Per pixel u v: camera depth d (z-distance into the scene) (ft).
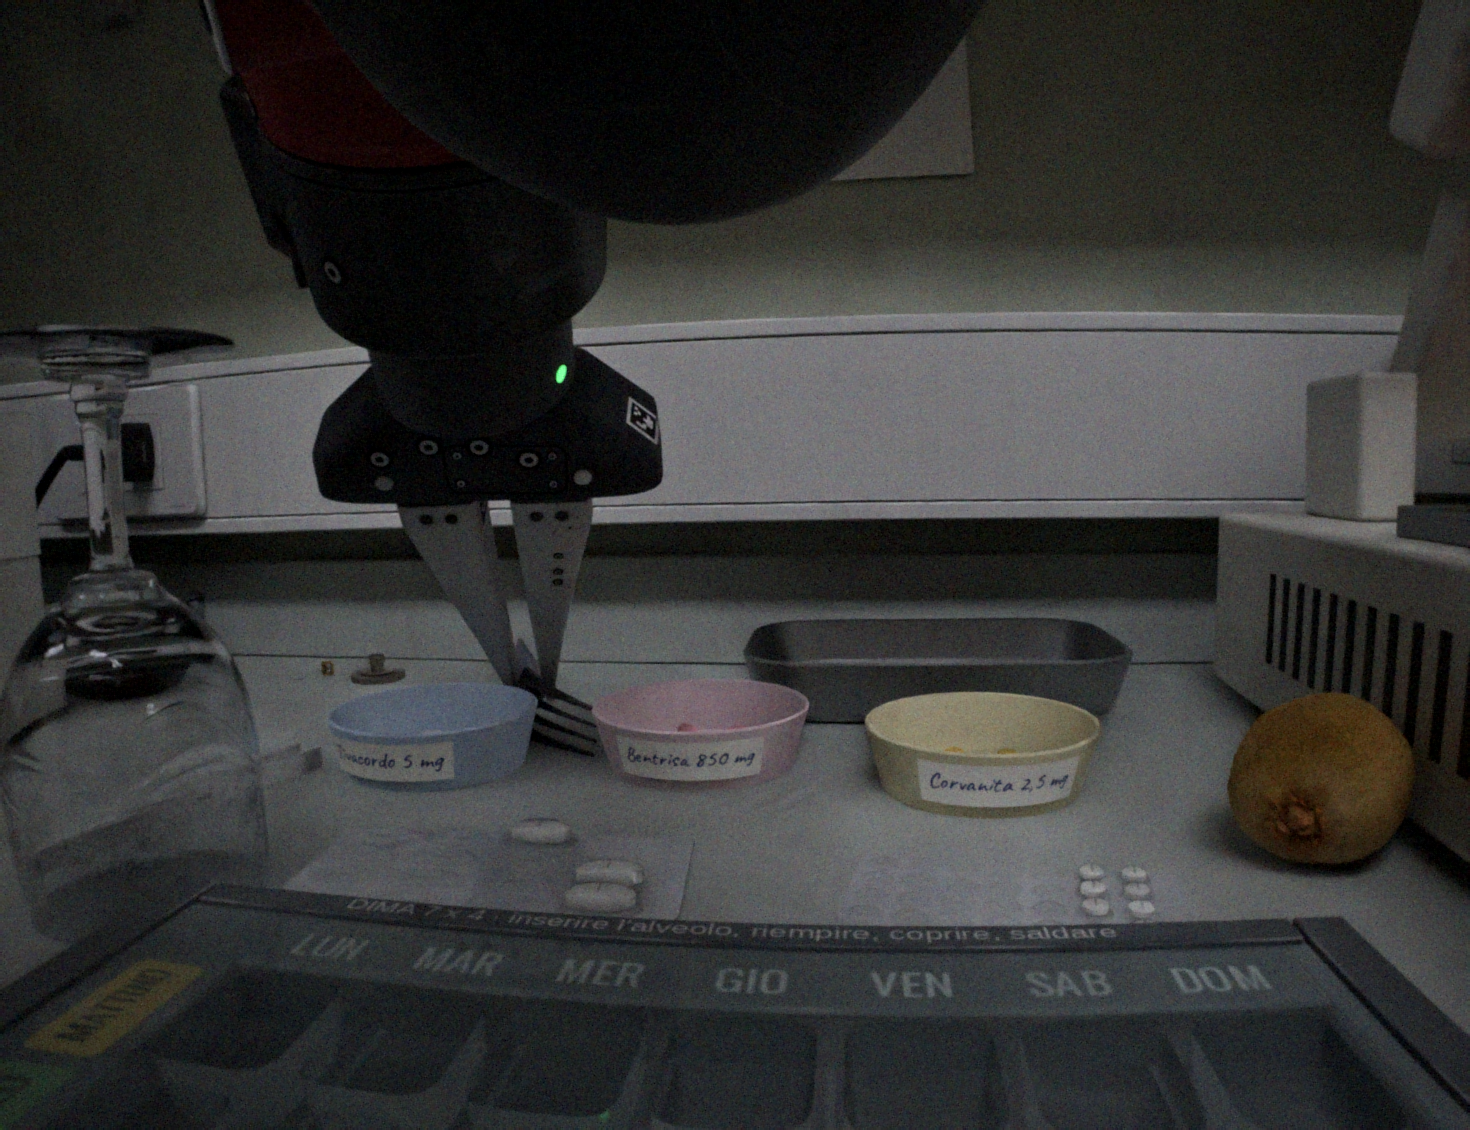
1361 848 0.704
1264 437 1.402
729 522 1.727
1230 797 0.790
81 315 1.895
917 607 1.641
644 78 0.245
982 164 1.574
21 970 0.628
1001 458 1.475
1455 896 0.681
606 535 1.767
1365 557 0.864
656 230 1.679
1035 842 0.865
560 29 0.228
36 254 1.896
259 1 0.424
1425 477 1.342
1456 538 0.773
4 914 0.714
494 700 1.259
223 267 1.824
